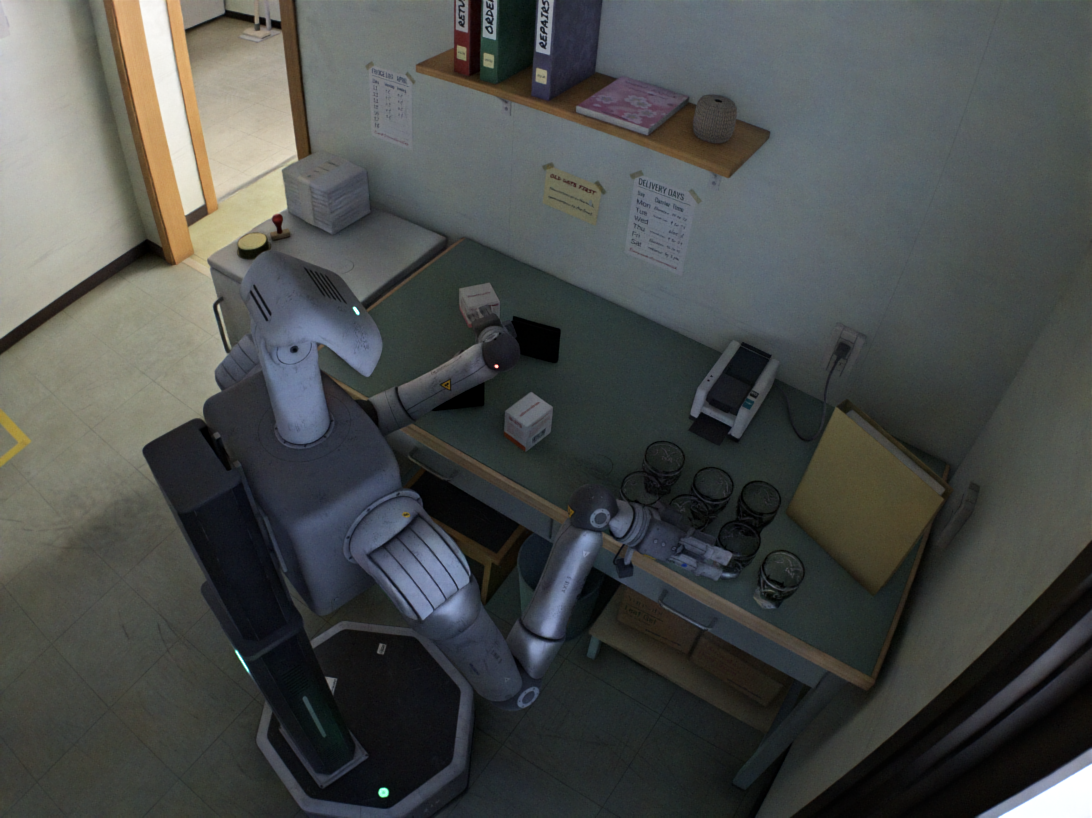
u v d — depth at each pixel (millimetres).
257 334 863
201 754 1810
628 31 1437
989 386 1442
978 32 1063
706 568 1197
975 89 1126
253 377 1068
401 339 1759
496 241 2009
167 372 2745
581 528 1129
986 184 1214
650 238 1725
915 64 1163
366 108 1972
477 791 1820
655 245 1728
